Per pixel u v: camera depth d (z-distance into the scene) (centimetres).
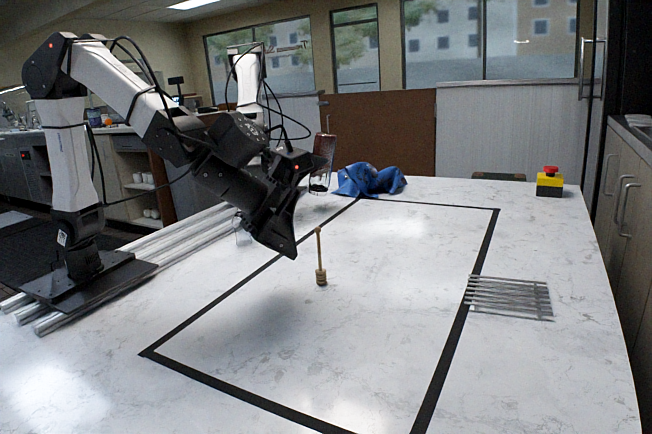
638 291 80.9
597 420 36.0
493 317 55.5
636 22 132.4
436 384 44.3
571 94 212.1
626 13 133.4
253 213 59.4
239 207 59.3
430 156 267.3
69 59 54.3
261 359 51.3
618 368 42.3
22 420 41.8
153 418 42.3
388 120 274.9
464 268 70.3
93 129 296.4
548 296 56.8
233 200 58.1
